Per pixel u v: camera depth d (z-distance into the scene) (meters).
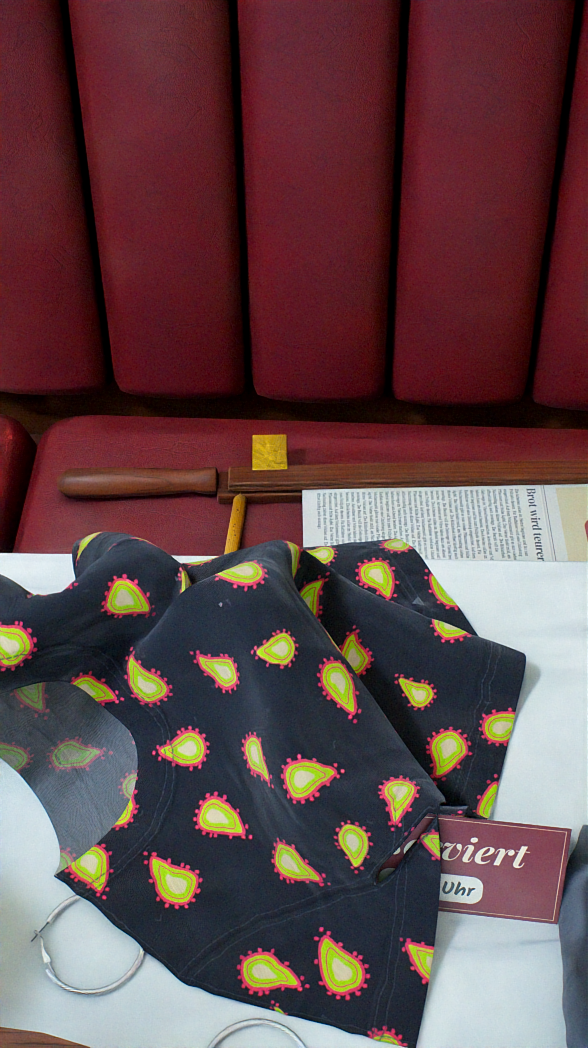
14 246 1.159
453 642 0.716
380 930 0.630
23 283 1.184
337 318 1.191
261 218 1.136
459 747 0.695
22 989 0.623
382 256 1.161
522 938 0.634
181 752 0.679
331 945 0.631
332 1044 0.605
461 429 1.229
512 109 1.052
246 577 0.654
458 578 0.765
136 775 0.686
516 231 1.126
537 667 0.727
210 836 0.665
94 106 1.077
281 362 1.230
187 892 0.648
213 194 1.122
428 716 0.706
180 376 1.243
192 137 1.085
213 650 0.657
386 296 1.191
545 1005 0.614
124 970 0.628
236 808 0.666
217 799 0.670
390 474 1.155
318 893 0.641
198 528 1.152
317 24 1.015
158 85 1.054
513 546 1.112
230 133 1.095
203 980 0.622
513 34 1.013
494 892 0.635
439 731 0.701
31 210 1.136
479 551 1.109
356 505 1.144
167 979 0.625
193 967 0.625
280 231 1.138
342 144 1.079
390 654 0.717
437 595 0.755
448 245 1.136
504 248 1.135
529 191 1.103
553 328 1.198
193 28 1.027
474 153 1.077
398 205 1.146
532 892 0.632
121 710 0.683
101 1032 0.610
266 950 0.630
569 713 0.709
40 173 1.115
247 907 0.643
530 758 0.693
